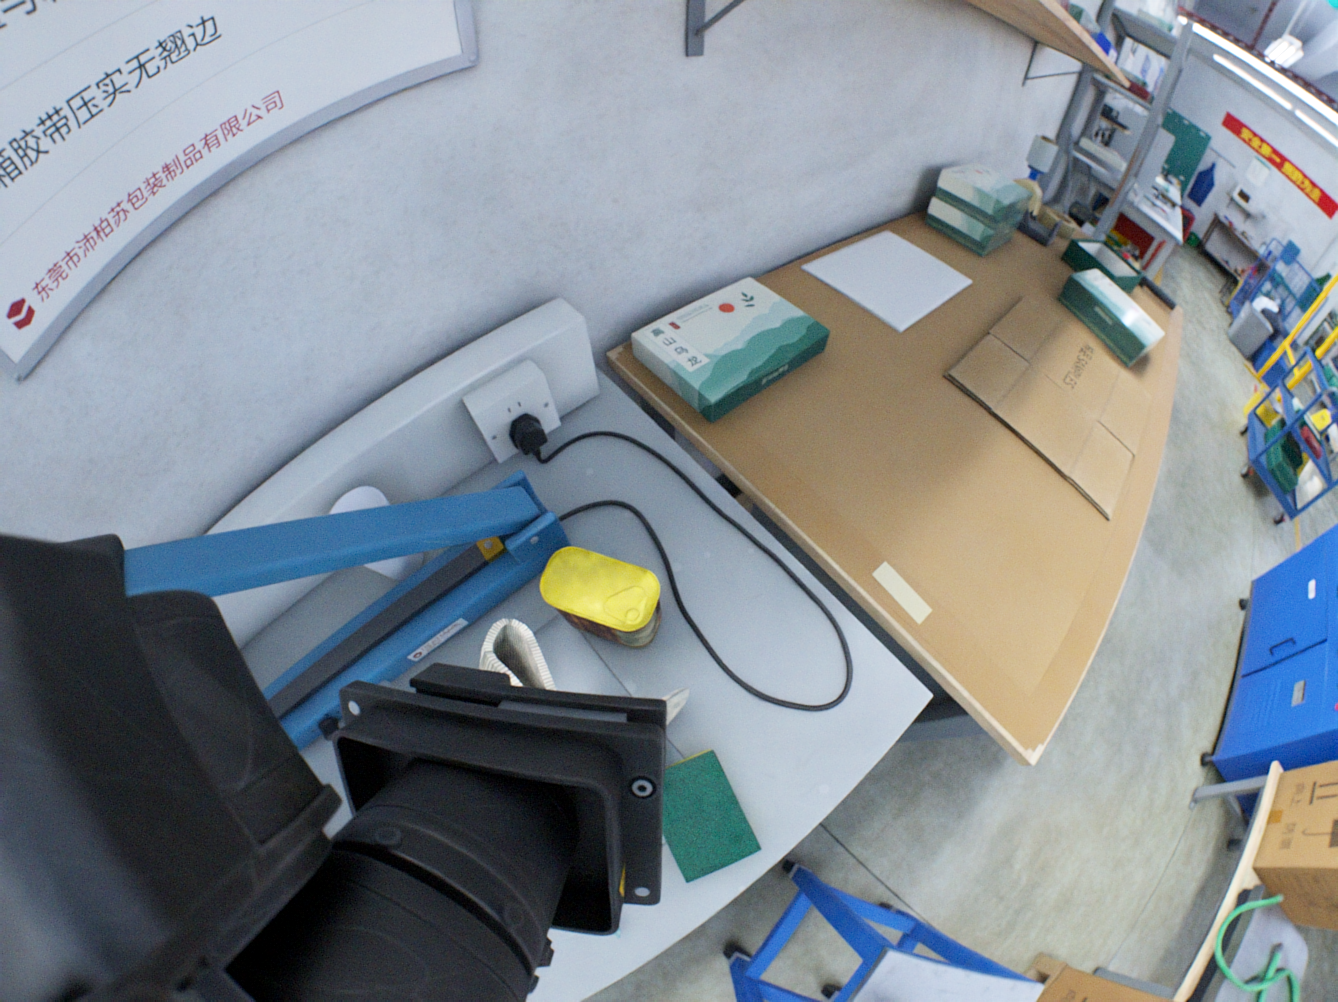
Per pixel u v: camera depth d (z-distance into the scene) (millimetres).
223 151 166
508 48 275
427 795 84
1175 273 3008
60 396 136
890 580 477
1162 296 875
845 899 724
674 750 388
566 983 263
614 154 435
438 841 71
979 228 822
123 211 120
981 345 675
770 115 517
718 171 545
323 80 189
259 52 130
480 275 440
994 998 313
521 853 83
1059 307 793
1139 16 618
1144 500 543
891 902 853
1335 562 634
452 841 73
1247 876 384
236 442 336
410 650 383
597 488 528
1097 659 1168
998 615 457
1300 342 2860
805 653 438
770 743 393
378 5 168
